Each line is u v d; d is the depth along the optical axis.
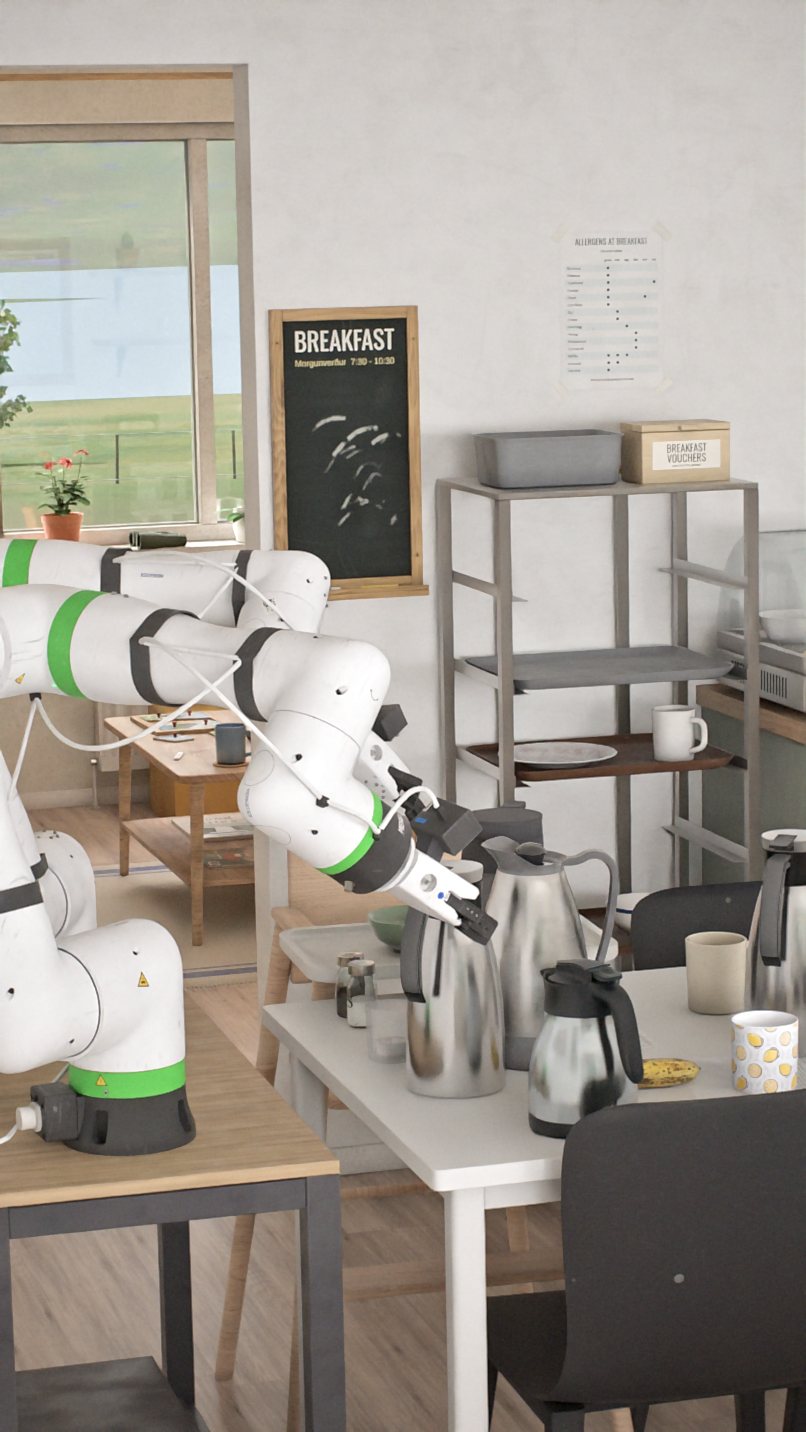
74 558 4.043
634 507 5.969
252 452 5.785
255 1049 6.913
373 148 5.723
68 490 9.641
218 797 9.439
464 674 5.815
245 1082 3.873
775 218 5.966
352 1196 4.884
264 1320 5.200
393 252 5.762
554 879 3.883
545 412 5.891
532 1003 3.874
